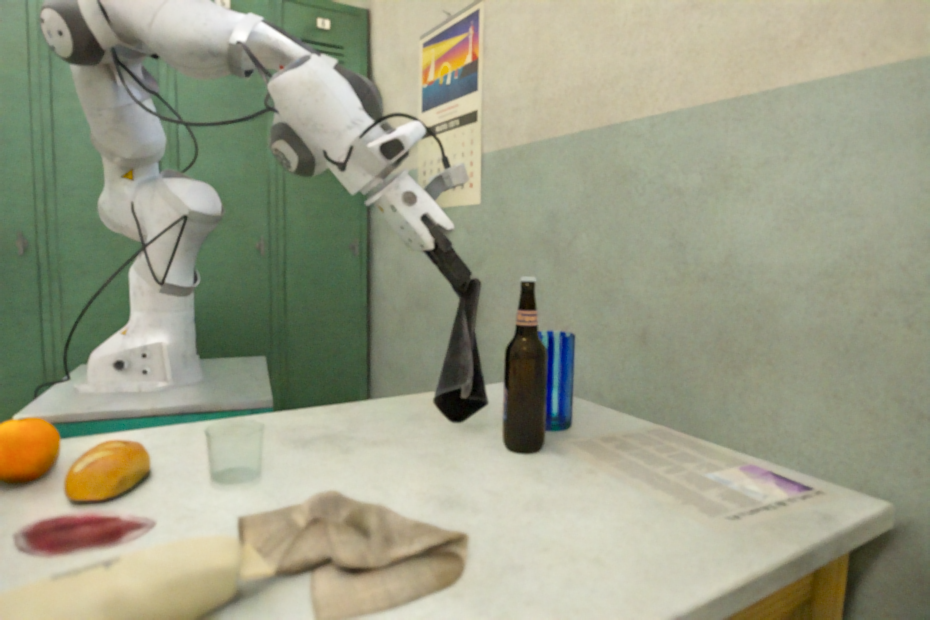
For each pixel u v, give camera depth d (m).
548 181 1.177
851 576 0.707
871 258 0.677
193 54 0.810
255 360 1.333
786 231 0.763
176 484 0.671
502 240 1.324
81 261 1.550
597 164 1.057
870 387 0.683
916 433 0.643
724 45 0.829
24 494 0.632
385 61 1.835
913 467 0.647
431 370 1.647
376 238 1.949
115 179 1.026
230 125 1.712
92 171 1.543
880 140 0.663
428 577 0.492
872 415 0.682
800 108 0.740
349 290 1.956
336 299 1.935
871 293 0.678
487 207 1.371
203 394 1.030
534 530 0.580
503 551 0.539
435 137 0.800
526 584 0.486
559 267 1.159
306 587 0.476
